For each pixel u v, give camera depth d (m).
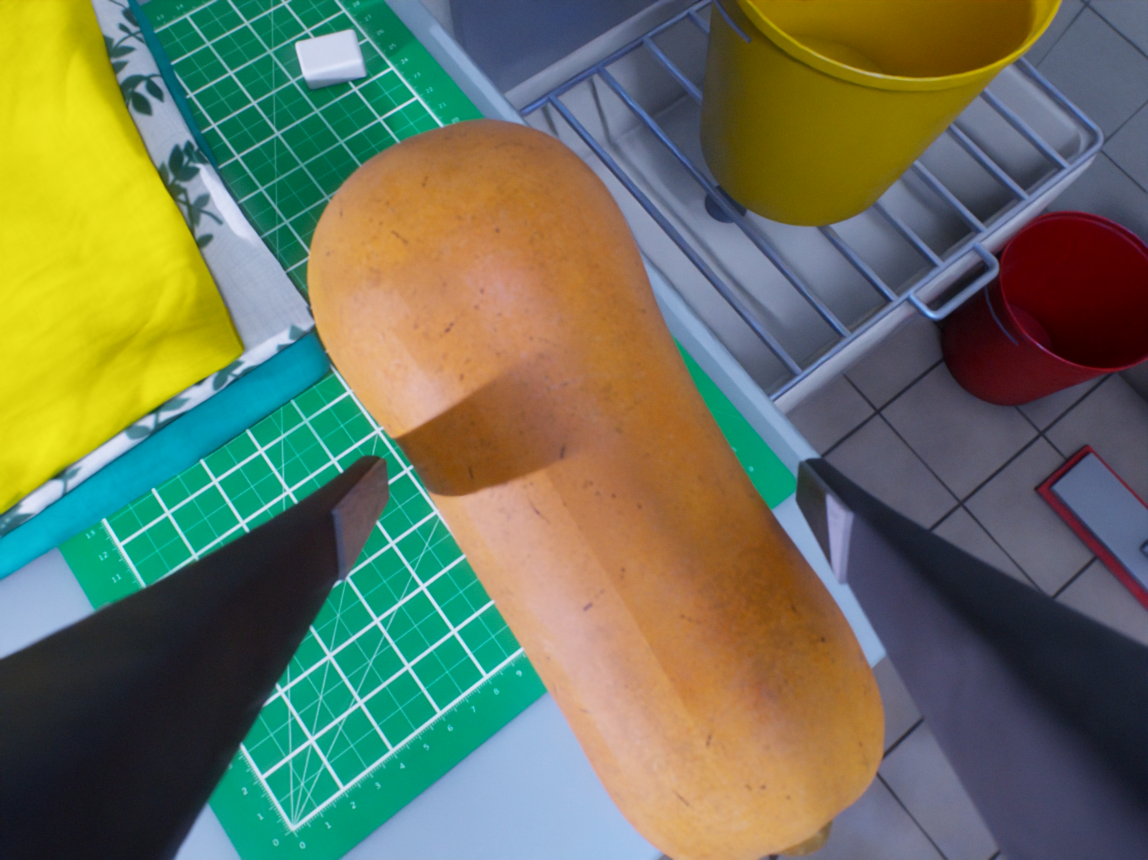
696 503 0.121
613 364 0.123
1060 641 0.076
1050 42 1.168
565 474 0.119
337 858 0.342
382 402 0.132
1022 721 0.069
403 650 0.369
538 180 0.125
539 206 0.124
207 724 0.078
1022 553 1.319
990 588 0.088
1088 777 0.060
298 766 0.353
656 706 0.116
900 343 1.426
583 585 0.119
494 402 0.122
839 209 0.817
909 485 1.347
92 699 0.067
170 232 0.392
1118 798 0.058
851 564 0.114
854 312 1.086
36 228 0.402
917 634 0.091
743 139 0.759
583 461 0.119
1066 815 0.062
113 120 0.402
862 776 0.119
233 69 0.462
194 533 0.382
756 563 0.121
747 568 0.120
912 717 1.236
